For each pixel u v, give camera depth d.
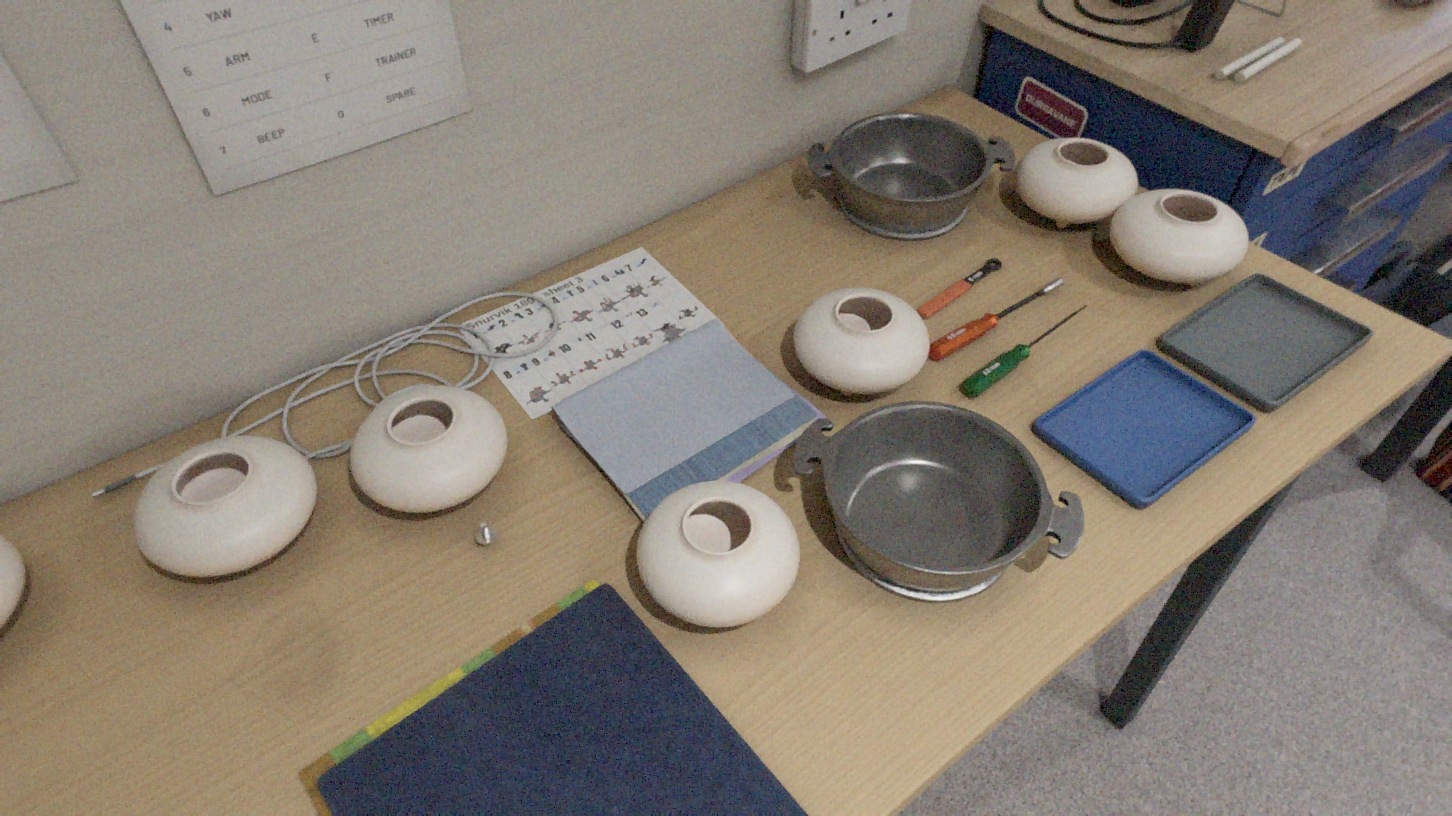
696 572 0.682
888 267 1.009
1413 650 1.580
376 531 0.782
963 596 0.738
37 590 0.749
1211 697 1.517
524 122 0.886
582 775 0.646
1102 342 0.933
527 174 0.920
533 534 0.780
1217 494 0.813
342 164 0.803
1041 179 1.014
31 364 0.752
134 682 0.699
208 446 0.759
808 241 1.038
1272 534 1.720
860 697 0.688
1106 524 0.791
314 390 0.886
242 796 0.645
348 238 0.844
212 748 0.666
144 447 0.841
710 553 0.682
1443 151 1.262
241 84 0.719
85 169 0.696
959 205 1.014
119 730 0.676
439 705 0.678
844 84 1.128
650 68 0.939
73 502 0.802
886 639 0.719
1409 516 1.750
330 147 0.785
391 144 0.818
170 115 0.707
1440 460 1.765
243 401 0.876
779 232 1.048
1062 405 0.861
